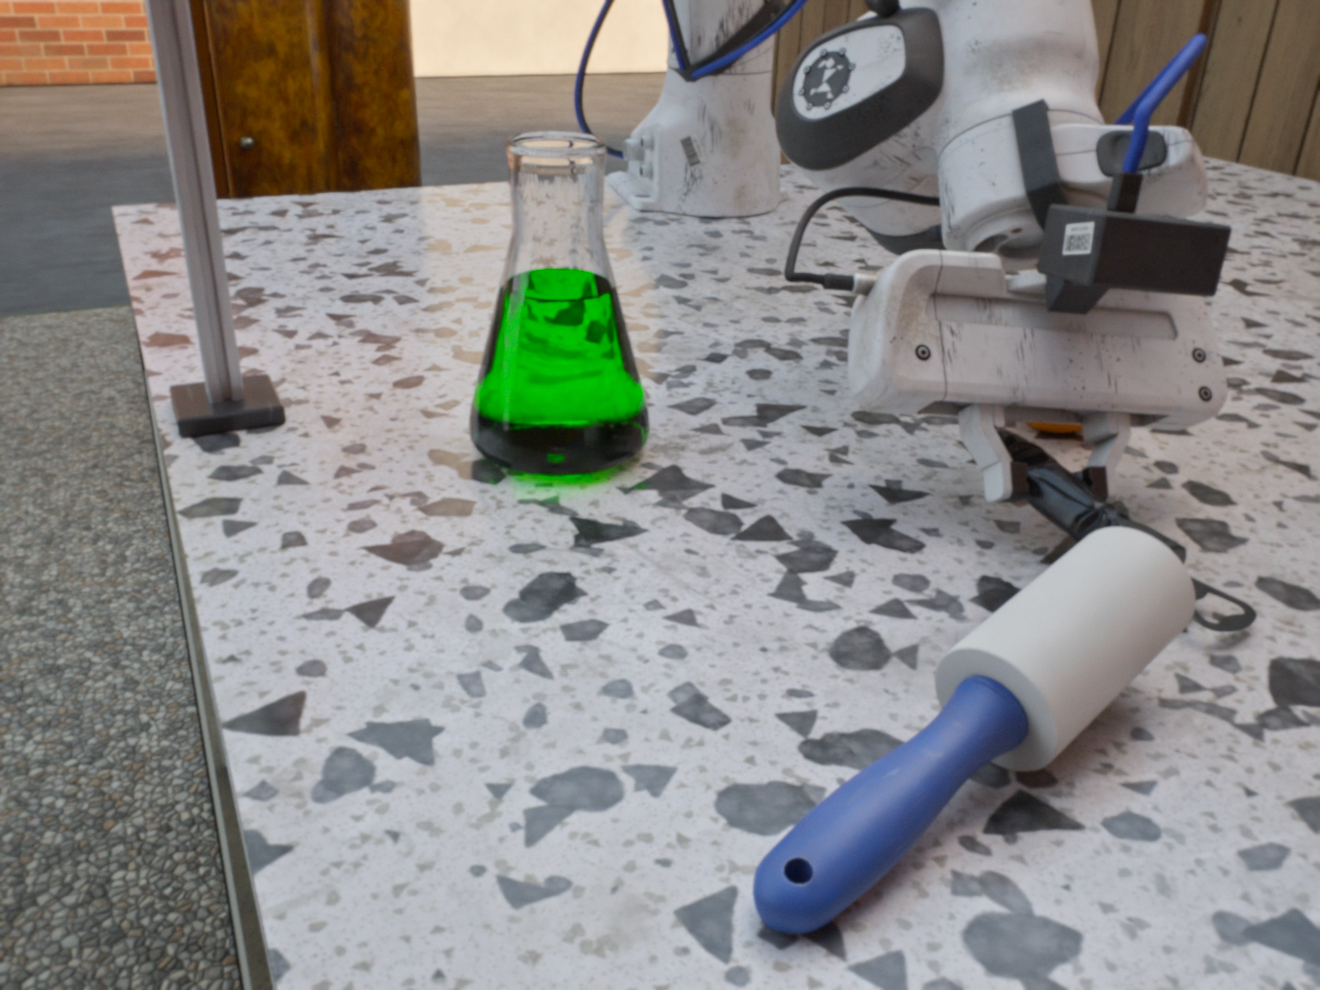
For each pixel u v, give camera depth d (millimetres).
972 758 389
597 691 460
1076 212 509
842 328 883
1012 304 580
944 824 399
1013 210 583
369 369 771
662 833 390
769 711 452
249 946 1210
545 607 515
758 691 464
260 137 2032
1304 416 751
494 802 401
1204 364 597
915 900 367
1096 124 586
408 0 2314
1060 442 700
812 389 765
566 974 337
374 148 2327
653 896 365
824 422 715
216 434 669
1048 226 531
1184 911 367
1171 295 601
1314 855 391
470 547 561
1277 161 1729
